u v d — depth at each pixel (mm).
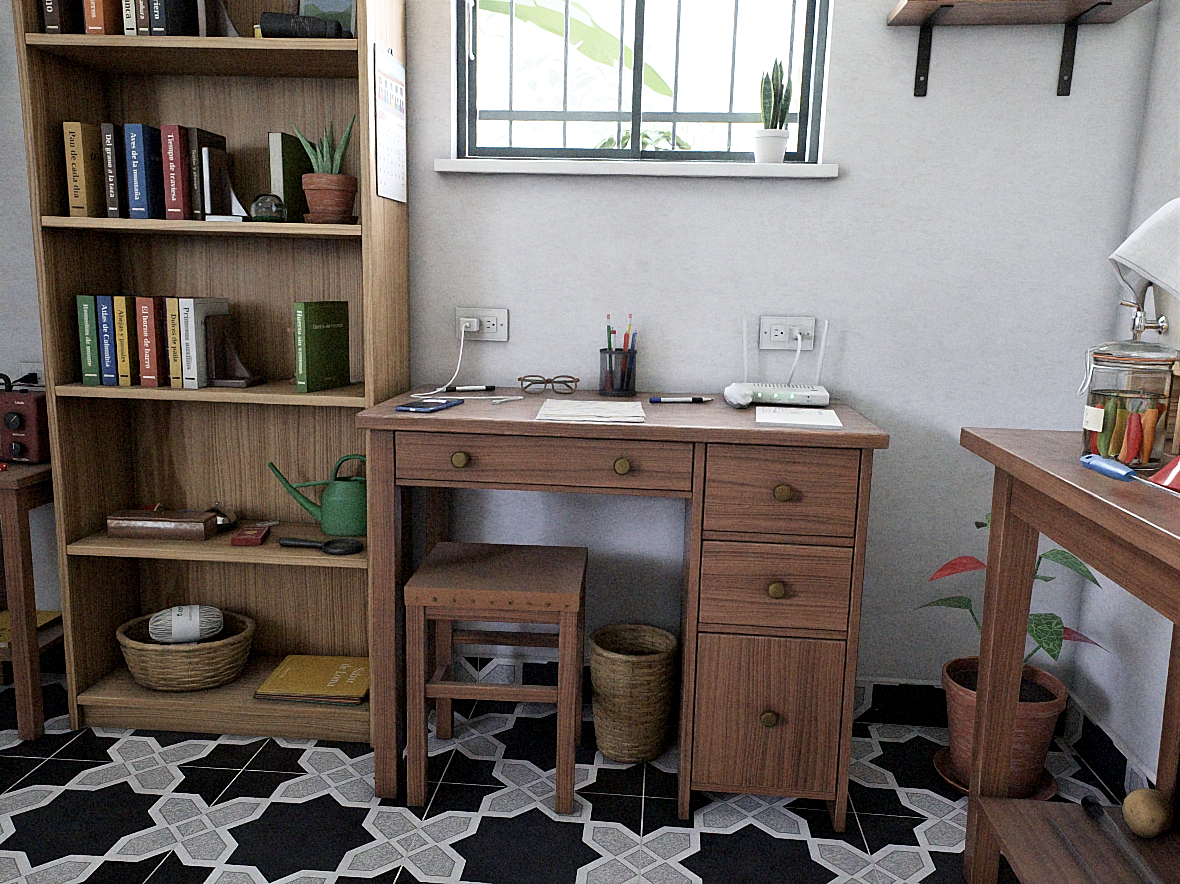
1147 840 1473
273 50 1824
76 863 1642
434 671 2224
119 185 1935
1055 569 2125
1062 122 1965
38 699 2059
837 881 1636
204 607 2184
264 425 2219
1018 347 2049
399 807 1824
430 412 1727
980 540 2129
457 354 2161
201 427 2233
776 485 1677
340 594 2275
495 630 2269
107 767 1951
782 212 2044
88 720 2116
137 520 2080
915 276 2043
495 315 2130
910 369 2077
